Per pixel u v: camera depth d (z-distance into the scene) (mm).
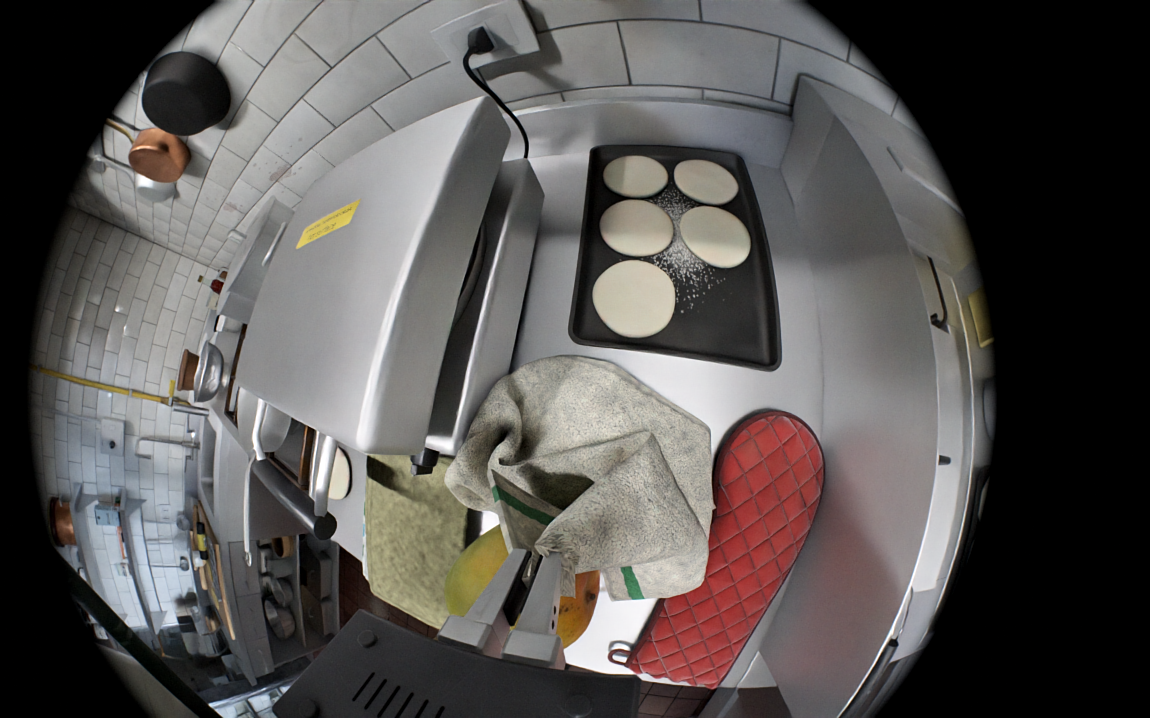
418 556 312
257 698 939
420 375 187
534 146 360
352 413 159
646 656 195
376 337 161
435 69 244
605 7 124
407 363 174
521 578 103
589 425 225
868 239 99
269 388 219
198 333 1001
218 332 1088
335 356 176
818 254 186
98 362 421
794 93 116
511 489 206
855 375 139
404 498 332
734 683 158
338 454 416
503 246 262
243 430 507
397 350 165
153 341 739
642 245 285
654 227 282
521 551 117
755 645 165
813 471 168
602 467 202
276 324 237
